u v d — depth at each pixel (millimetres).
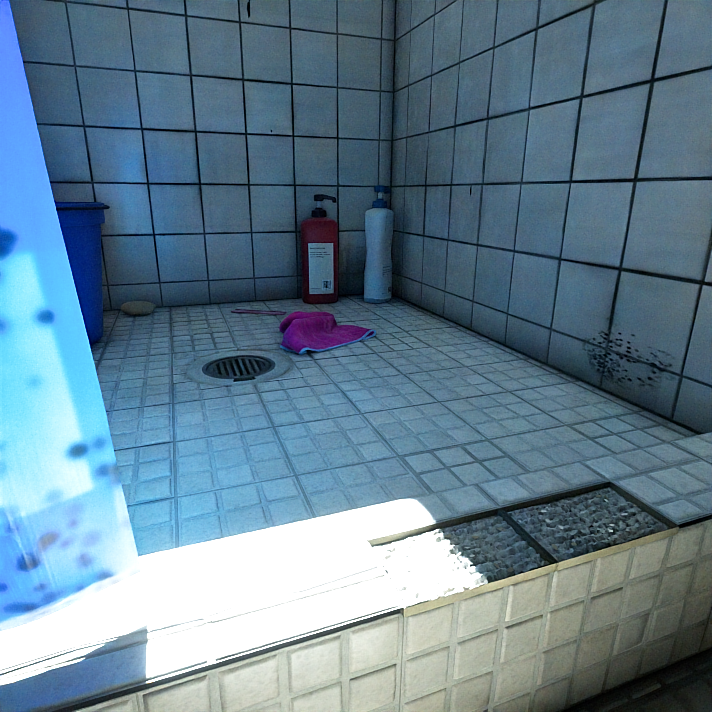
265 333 993
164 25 1044
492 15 860
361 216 1314
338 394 690
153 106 1079
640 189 625
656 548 374
